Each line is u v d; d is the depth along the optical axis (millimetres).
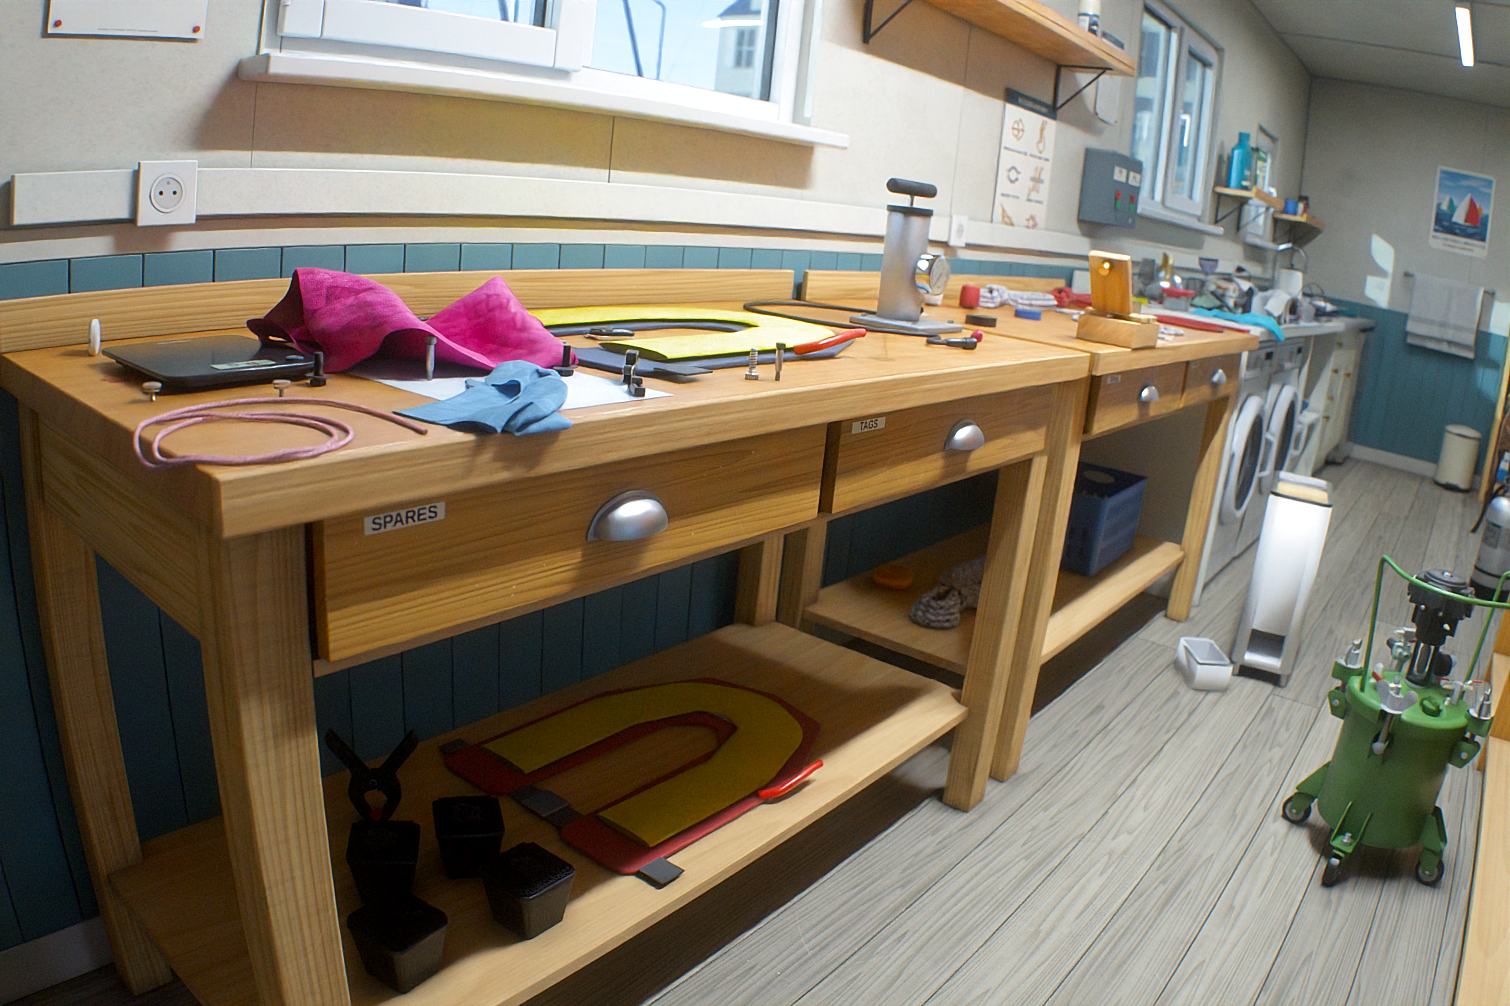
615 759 1672
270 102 1226
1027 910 1718
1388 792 1756
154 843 1270
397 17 1352
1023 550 1880
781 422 1121
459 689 1753
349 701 1573
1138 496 2992
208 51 1133
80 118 1027
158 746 1312
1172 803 2091
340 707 1561
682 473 1052
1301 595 2622
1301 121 5977
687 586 2186
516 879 1216
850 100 2211
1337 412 5511
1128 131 3548
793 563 2369
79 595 1097
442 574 842
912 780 2124
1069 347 1877
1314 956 1589
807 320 1767
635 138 1758
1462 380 5815
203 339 1044
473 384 961
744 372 1206
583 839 1435
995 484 3293
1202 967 1572
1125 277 1927
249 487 659
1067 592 2652
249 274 1273
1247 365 3232
